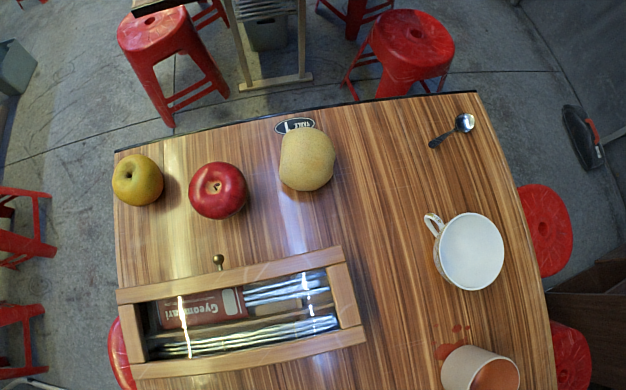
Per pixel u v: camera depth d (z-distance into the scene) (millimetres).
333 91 1300
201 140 416
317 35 1401
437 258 323
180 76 1317
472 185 405
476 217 338
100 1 1526
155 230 377
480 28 1484
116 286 1032
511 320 348
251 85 1258
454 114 439
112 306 1007
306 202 393
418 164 412
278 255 372
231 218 384
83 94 1293
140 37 830
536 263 372
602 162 1169
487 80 1361
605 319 653
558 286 982
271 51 1363
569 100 1366
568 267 1083
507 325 346
